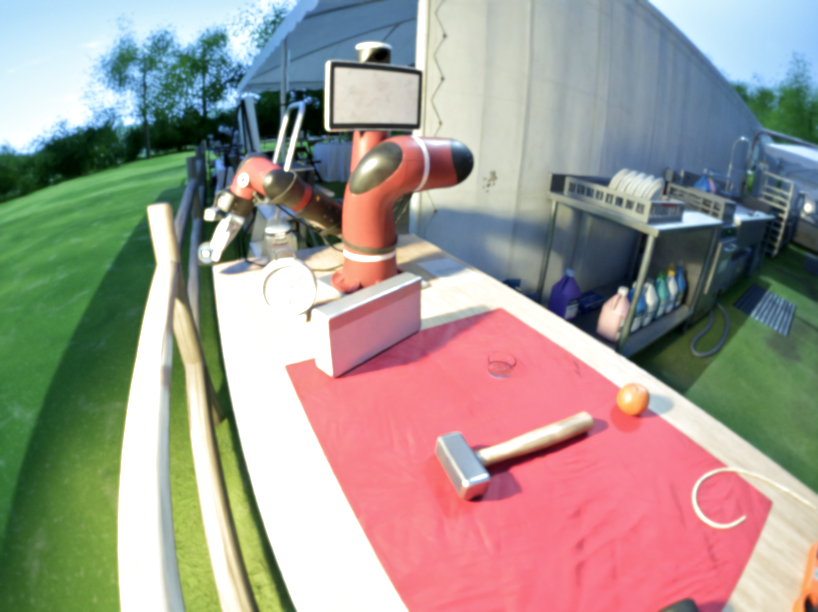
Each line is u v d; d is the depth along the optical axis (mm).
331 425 555
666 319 2097
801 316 2708
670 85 2204
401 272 1028
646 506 404
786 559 256
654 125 2280
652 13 1776
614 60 1796
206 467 891
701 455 470
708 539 332
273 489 438
